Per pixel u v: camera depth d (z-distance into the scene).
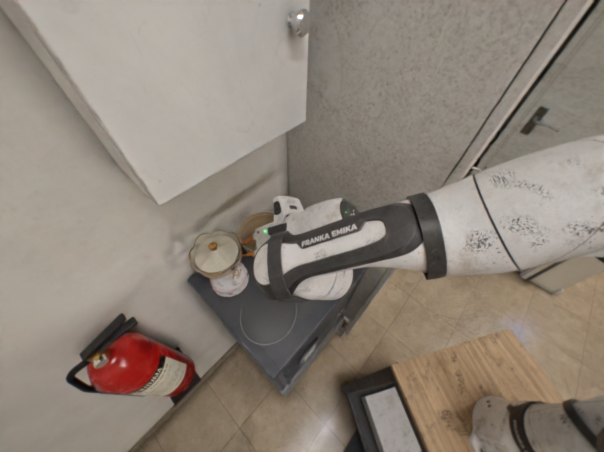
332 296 0.403
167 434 1.275
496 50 0.328
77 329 0.574
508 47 0.319
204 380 1.400
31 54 0.301
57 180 0.390
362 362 1.481
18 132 0.329
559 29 0.284
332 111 0.574
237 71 0.355
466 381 0.624
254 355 0.630
